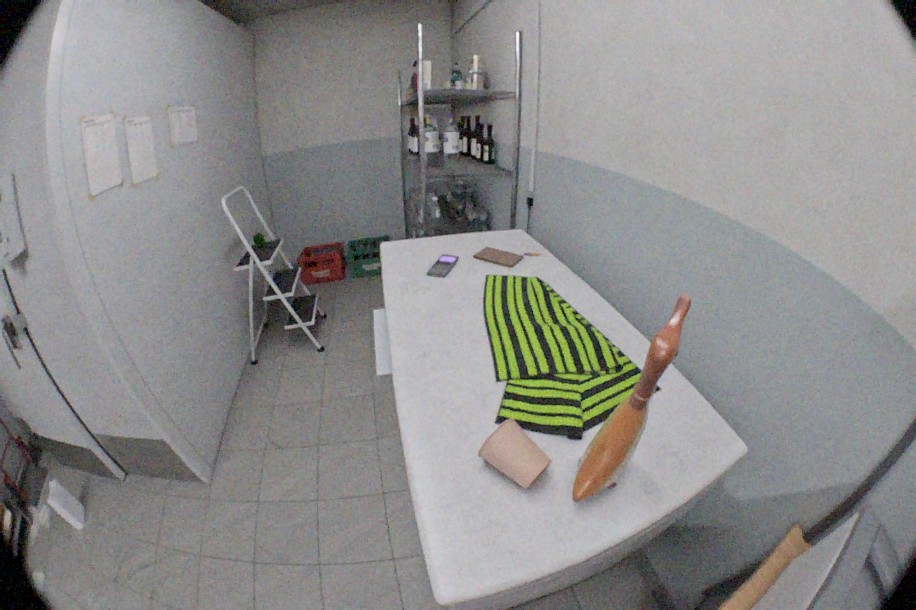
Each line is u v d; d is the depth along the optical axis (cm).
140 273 84.7
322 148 247.7
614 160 86.7
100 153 51.9
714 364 60.8
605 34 71.5
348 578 83.6
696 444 44.8
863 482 15.7
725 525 50.2
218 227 159.5
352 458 132.1
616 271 96.1
